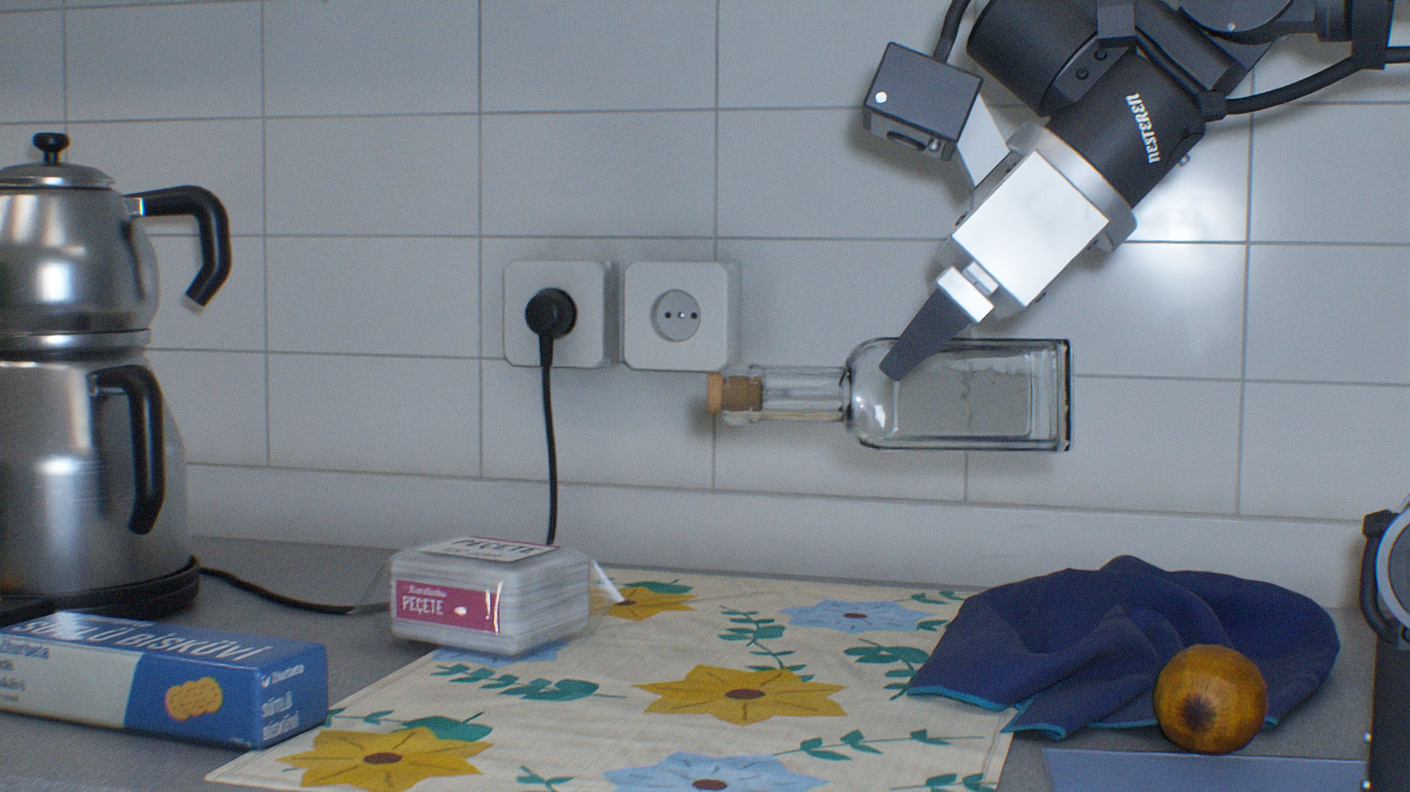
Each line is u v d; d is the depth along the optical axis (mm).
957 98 723
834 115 1246
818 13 1242
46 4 1428
